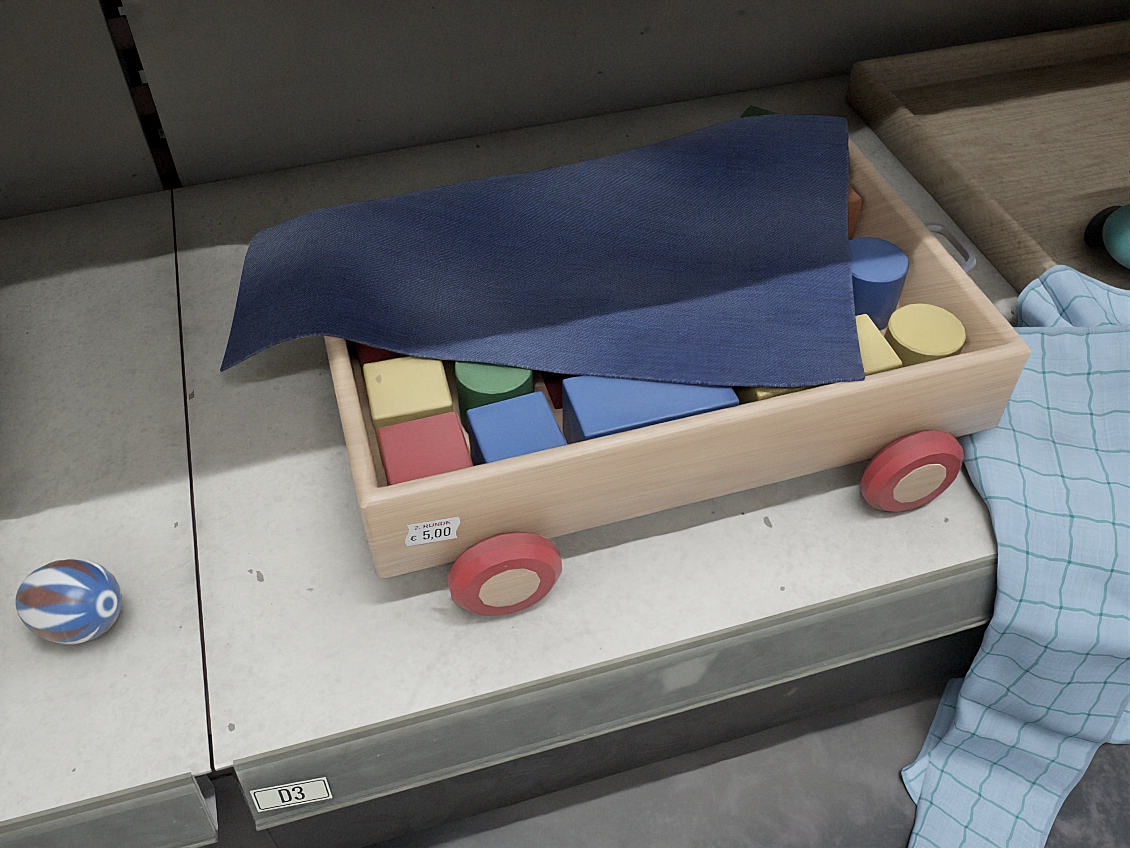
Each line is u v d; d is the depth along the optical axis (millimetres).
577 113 824
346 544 548
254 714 484
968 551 542
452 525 481
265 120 752
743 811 638
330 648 507
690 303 562
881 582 529
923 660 661
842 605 524
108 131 723
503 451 489
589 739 601
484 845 625
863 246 589
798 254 580
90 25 669
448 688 492
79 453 592
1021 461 562
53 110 701
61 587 482
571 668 498
